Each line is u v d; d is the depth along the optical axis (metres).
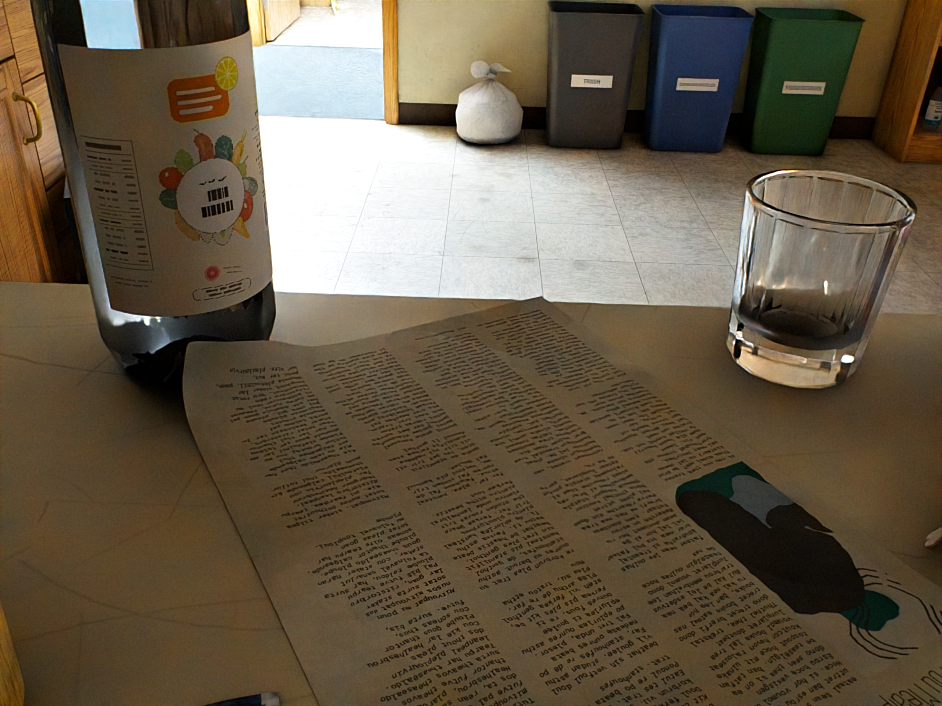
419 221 3.016
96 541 0.318
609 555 0.317
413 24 3.823
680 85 3.634
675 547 0.321
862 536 0.330
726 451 0.374
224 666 0.272
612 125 3.733
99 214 0.356
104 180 0.346
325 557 0.313
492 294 2.542
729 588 0.305
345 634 0.283
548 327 0.467
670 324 0.475
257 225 0.386
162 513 0.332
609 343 0.455
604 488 0.350
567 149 3.777
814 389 0.421
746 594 0.303
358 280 2.599
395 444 0.373
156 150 0.340
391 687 0.266
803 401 0.412
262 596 0.297
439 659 0.275
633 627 0.289
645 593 0.302
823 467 0.368
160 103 0.332
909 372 0.438
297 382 0.413
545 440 0.377
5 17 1.834
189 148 0.344
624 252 2.831
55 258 2.085
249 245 0.383
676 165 3.625
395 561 0.312
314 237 2.870
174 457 0.362
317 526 0.327
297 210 3.074
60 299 0.481
